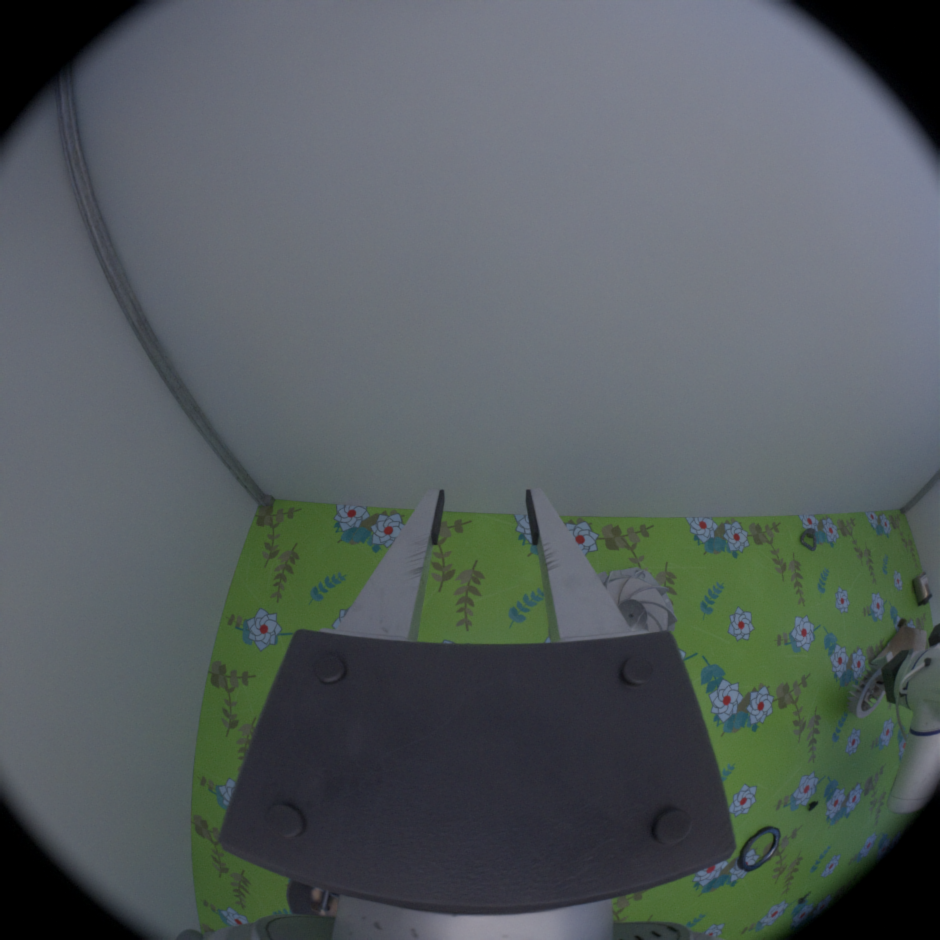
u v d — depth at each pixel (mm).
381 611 101
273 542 654
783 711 367
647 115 163
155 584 403
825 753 271
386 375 429
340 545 647
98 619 276
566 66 142
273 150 204
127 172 169
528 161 221
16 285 116
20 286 122
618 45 113
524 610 559
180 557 468
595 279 304
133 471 372
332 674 55
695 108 142
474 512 673
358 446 545
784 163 145
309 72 144
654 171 205
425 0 94
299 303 348
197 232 261
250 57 114
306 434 532
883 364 259
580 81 152
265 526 677
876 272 172
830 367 304
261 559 632
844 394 328
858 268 185
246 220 261
